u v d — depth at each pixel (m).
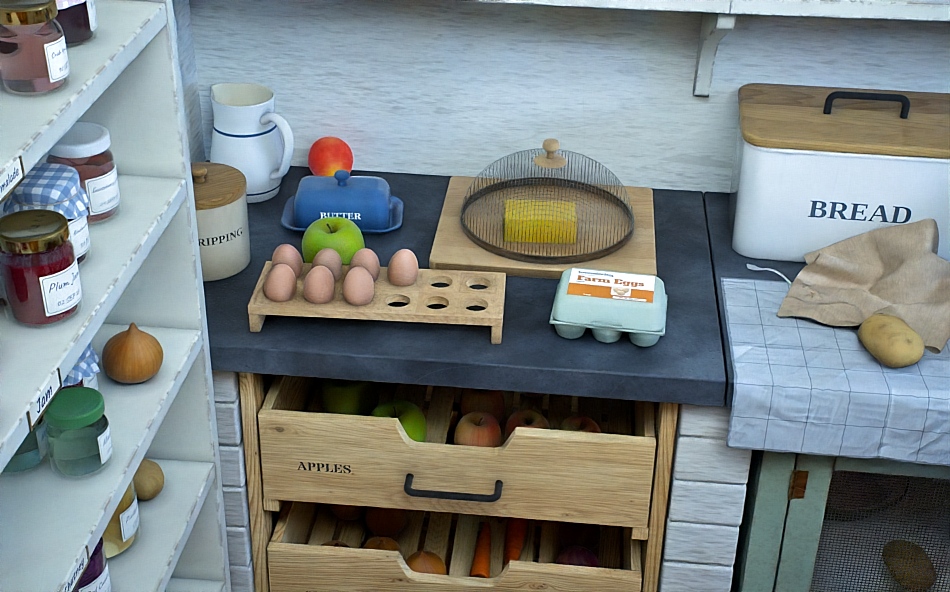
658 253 1.992
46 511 1.386
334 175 2.015
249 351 1.740
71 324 1.296
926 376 1.719
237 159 2.048
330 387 2.024
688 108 2.116
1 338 1.272
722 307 1.858
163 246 1.639
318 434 1.845
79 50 1.337
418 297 1.778
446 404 2.100
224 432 1.853
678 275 1.935
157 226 1.491
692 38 2.057
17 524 1.368
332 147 2.141
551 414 2.084
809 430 1.712
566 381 1.720
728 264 1.968
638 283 1.771
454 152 2.192
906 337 1.705
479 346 1.752
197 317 1.689
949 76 2.054
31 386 1.204
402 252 1.794
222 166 1.908
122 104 1.545
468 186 2.138
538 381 1.724
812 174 1.898
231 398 1.821
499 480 1.858
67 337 1.276
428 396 2.401
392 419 1.837
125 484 1.447
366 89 2.148
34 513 1.383
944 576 1.892
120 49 1.346
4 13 1.187
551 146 1.955
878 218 1.922
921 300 1.857
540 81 2.114
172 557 1.647
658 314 1.729
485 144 2.179
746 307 1.858
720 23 1.796
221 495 1.858
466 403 2.026
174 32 1.512
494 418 1.970
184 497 1.743
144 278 1.666
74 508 1.391
